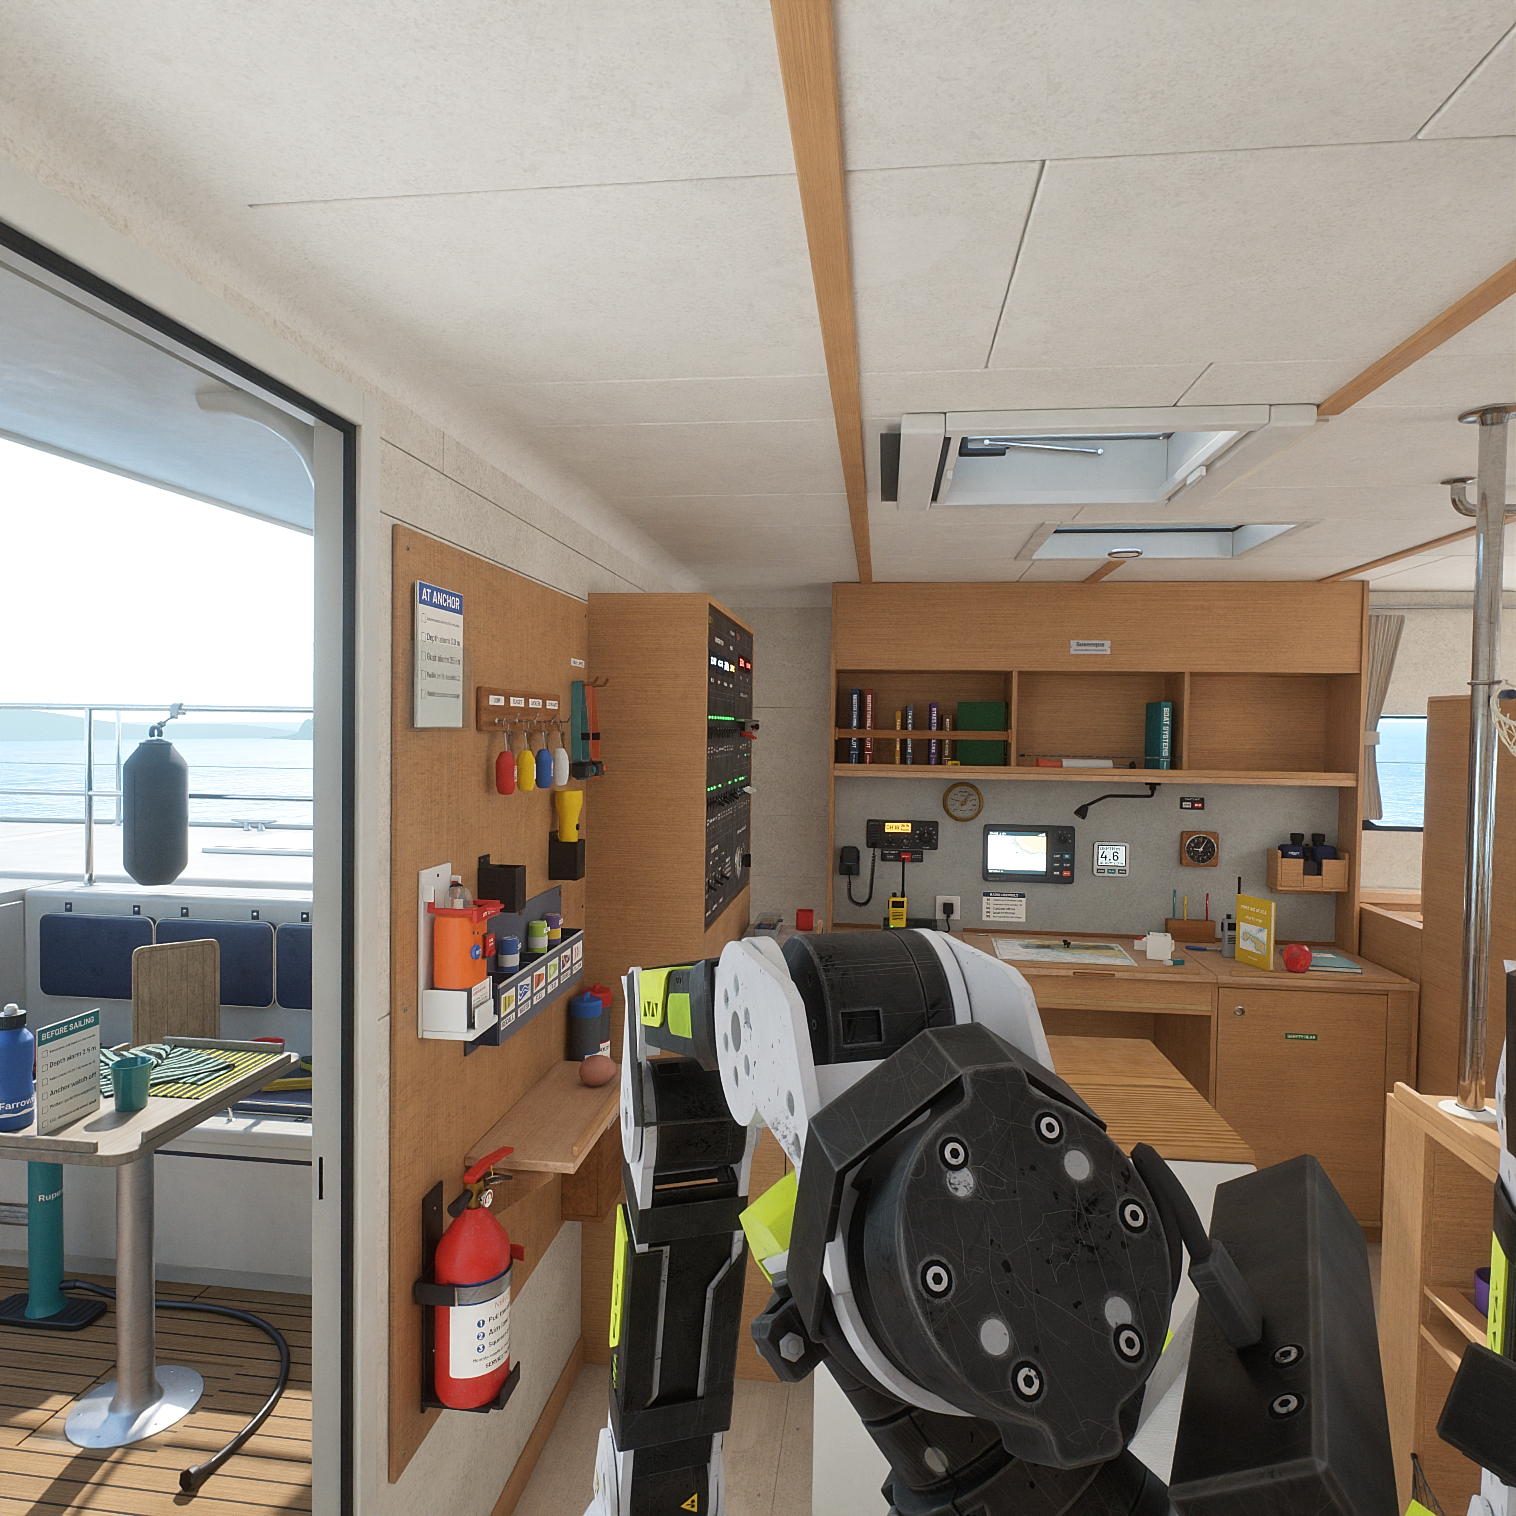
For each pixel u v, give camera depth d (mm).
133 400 1501
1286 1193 255
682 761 2213
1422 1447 1498
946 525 2379
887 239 995
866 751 3354
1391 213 930
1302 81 744
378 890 1324
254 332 1036
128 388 1447
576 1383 2207
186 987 2803
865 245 1008
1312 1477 164
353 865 1267
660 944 2229
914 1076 221
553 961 1841
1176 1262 209
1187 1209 210
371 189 915
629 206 939
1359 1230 263
